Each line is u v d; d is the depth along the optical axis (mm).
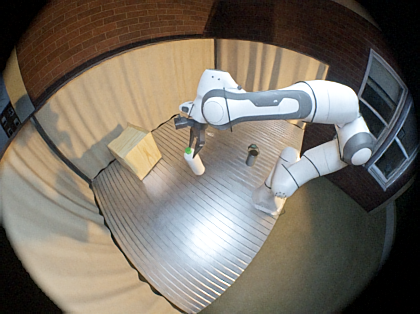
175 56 949
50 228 134
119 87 723
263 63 1009
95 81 551
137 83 832
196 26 1021
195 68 1213
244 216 641
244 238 561
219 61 1328
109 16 379
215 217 660
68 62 377
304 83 187
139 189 782
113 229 570
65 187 407
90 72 483
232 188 769
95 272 181
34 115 223
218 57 1299
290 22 660
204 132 448
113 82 662
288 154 455
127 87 788
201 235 585
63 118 458
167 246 540
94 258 252
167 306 247
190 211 683
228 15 1051
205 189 777
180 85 1201
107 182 811
